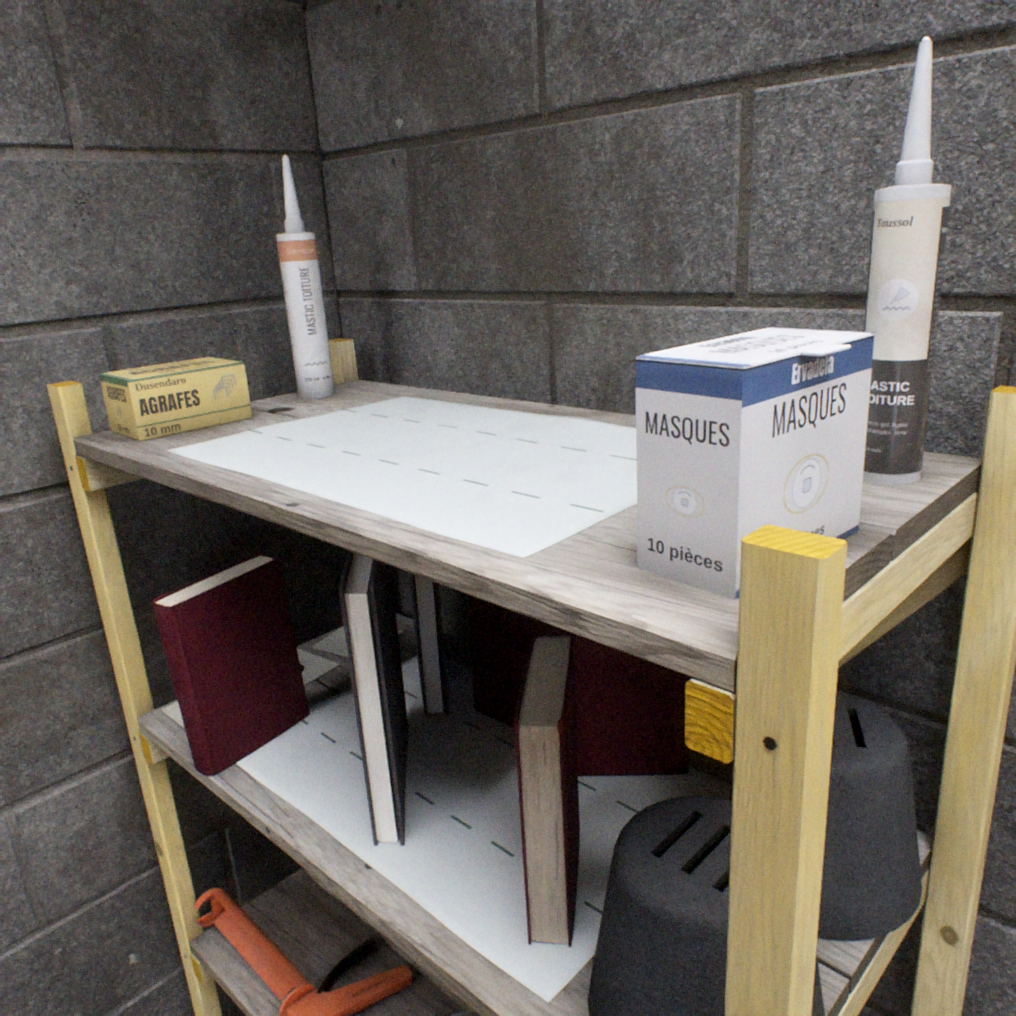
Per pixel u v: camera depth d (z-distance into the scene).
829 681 0.386
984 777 0.730
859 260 0.751
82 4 0.981
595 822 0.849
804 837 0.402
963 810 0.752
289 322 1.103
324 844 0.843
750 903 0.435
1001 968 0.841
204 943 1.210
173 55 1.066
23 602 1.053
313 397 1.125
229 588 0.941
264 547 1.294
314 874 0.827
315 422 0.973
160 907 1.275
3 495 1.014
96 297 1.051
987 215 0.673
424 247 1.140
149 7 1.035
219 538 1.235
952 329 0.713
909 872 0.706
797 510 0.485
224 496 0.739
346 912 1.250
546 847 0.673
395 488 0.699
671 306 0.900
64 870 1.154
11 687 1.061
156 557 1.170
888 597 0.555
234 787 0.941
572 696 0.733
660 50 0.828
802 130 0.755
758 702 0.397
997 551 0.673
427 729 1.027
